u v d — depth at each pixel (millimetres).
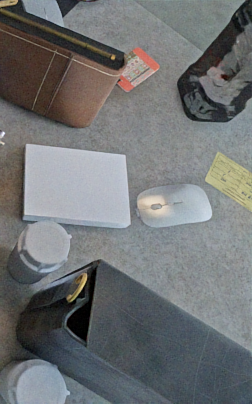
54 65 456
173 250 502
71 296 270
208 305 483
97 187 489
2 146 510
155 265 491
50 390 326
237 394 277
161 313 290
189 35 1791
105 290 290
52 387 327
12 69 482
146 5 1817
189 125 578
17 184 501
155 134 562
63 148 501
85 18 622
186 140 567
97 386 375
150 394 289
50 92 492
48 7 581
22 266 399
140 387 288
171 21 1805
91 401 424
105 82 452
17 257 401
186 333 288
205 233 518
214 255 509
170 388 272
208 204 519
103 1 642
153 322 287
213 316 479
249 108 609
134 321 285
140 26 634
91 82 458
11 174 505
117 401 382
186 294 484
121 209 483
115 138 549
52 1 591
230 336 474
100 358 280
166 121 573
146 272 486
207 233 519
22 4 594
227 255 512
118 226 489
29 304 429
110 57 437
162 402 290
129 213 483
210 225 524
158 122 570
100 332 279
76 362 332
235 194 547
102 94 470
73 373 384
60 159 495
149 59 604
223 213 533
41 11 575
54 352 348
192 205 502
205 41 1794
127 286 293
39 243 370
